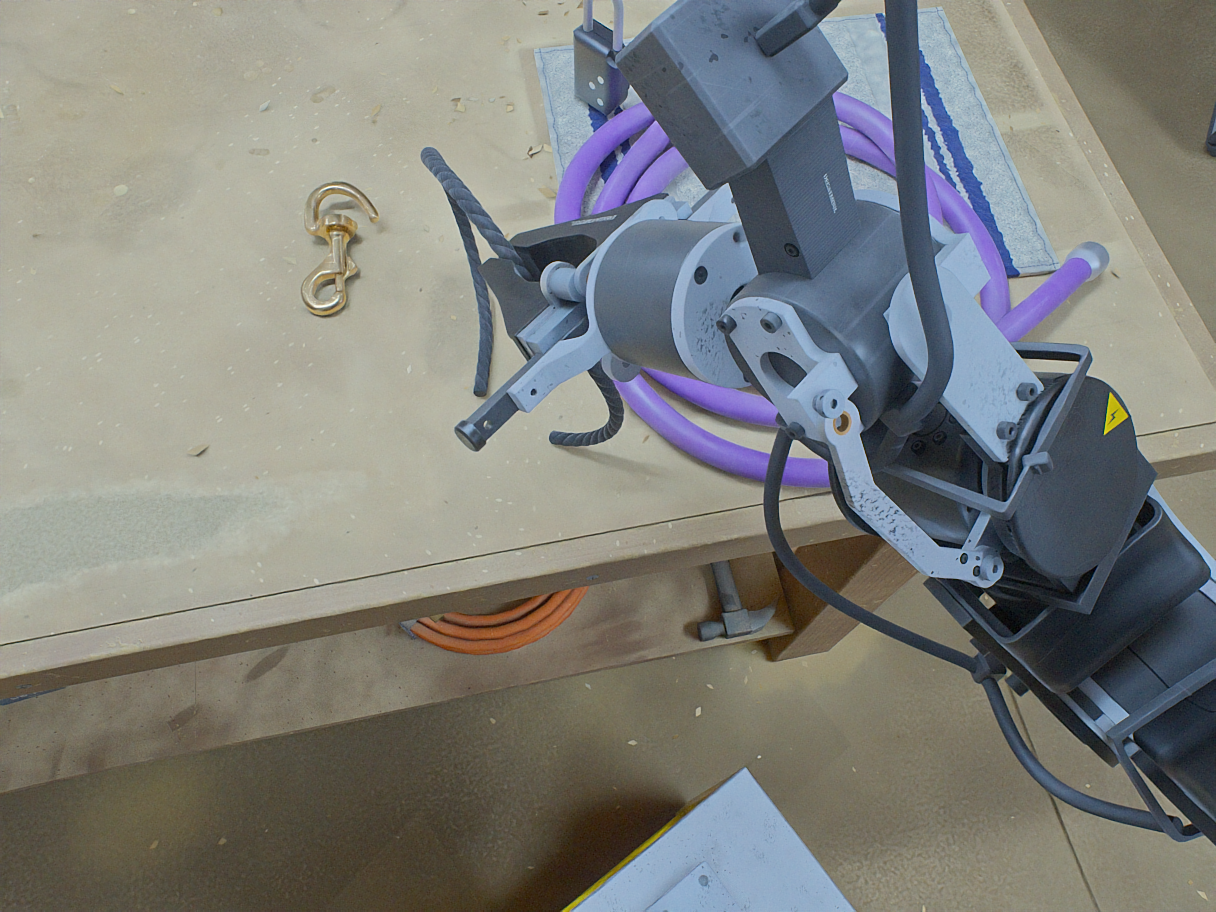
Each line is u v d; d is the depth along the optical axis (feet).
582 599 4.015
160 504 1.763
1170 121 5.990
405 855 4.083
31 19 2.301
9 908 3.997
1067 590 0.967
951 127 2.184
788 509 1.783
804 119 0.745
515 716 4.342
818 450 1.032
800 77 0.739
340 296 1.941
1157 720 1.116
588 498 1.785
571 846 4.109
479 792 4.198
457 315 1.960
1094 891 4.069
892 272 0.823
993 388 0.853
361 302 1.970
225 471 1.799
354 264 1.969
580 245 1.293
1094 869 4.105
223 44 2.287
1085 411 0.906
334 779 4.213
